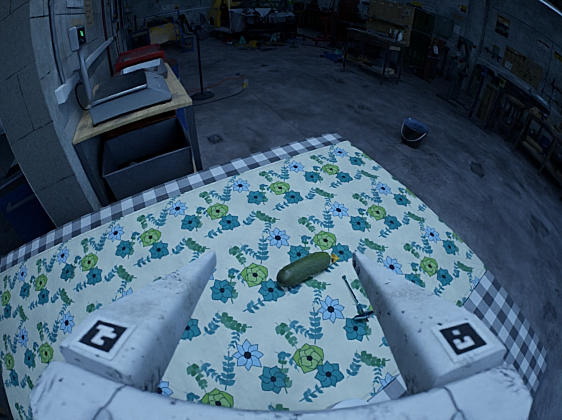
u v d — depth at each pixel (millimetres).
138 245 628
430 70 4961
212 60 4699
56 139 597
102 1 1361
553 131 1987
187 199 754
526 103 3615
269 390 407
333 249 648
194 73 4040
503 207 1931
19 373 280
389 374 420
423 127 2478
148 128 1224
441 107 3651
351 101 3263
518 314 464
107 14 1739
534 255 1487
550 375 633
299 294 560
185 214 713
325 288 571
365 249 650
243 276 587
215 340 476
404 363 67
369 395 392
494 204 1954
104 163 992
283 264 614
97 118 758
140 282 553
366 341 478
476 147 2760
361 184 831
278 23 5352
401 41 3426
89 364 50
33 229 980
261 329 499
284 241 662
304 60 4780
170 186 794
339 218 723
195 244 643
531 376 301
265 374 431
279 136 2484
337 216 728
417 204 776
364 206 760
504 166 2522
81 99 897
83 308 478
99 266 569
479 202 1959
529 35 2487
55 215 751
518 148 3096
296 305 541
